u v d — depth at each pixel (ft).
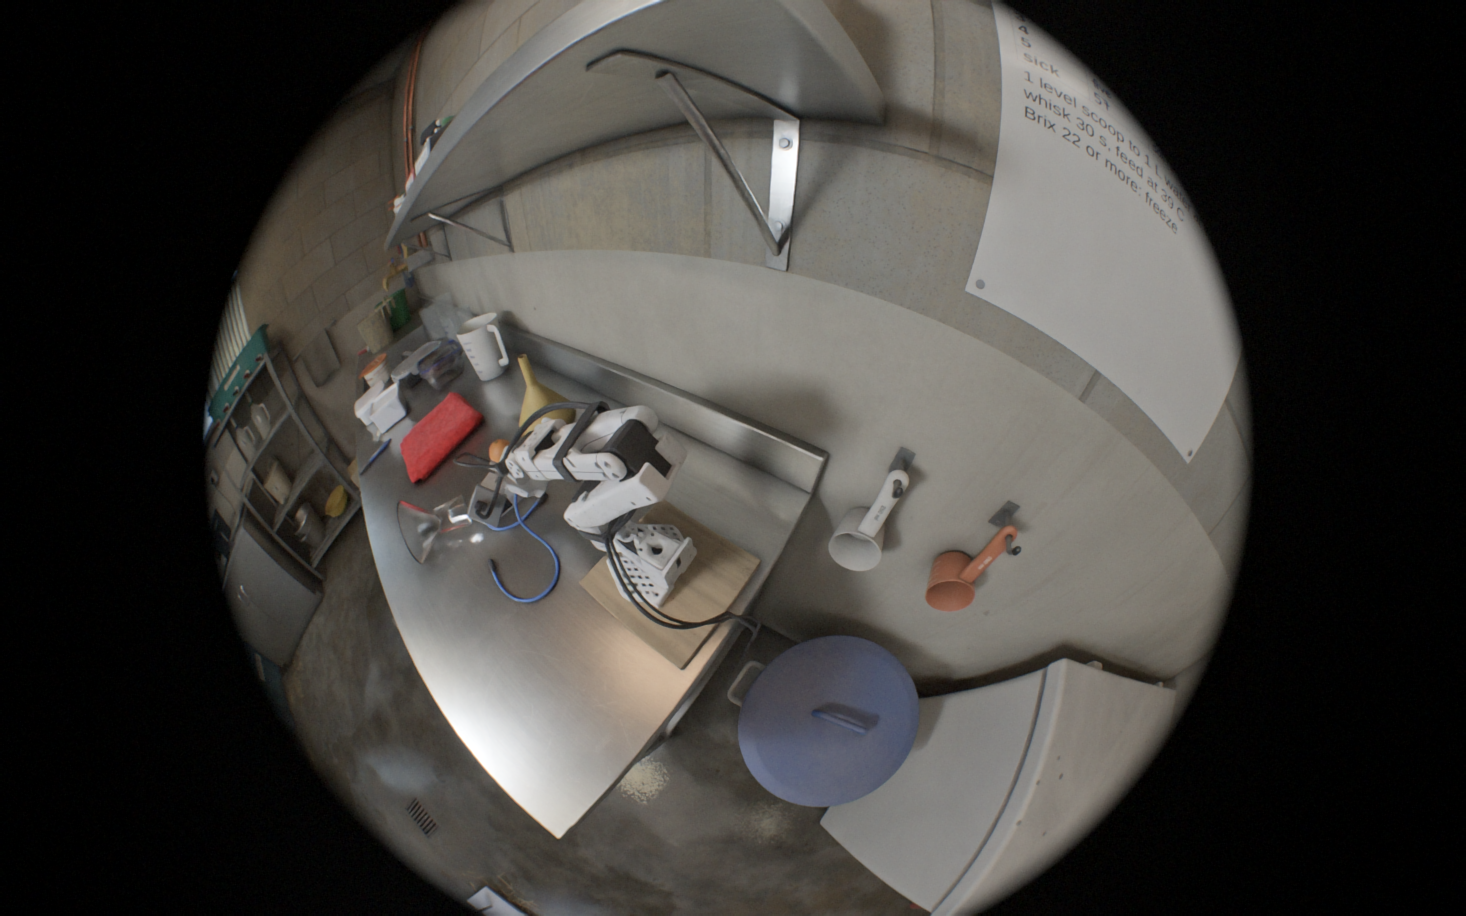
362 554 3.439
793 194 0.784
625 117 0.563
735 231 0.982
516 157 0.703
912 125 0.454
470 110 0.228
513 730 0.722
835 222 0.794
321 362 2.499
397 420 1.886
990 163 0.404
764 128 0.662
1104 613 0.795
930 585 1.239
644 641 1.027
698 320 1.344
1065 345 0.566
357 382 2.556
